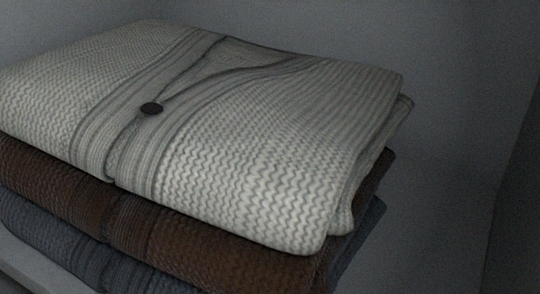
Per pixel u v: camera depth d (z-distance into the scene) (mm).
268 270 284
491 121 489
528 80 459
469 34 477
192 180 288
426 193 485
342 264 395
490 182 507
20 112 360
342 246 382
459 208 465
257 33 615
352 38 547
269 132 300
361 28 538
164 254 316
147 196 307
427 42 502
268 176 271
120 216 338
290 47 595
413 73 520
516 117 474
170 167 297
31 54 504
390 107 378
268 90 356
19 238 442
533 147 348
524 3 442
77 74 381
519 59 458
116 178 315
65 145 337
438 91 510
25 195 386
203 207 284
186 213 296
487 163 503
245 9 615
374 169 416
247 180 274
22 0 477
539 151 318
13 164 389
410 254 416
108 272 369
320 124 314
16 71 389
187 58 440
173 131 315
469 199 476
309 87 381
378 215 445
